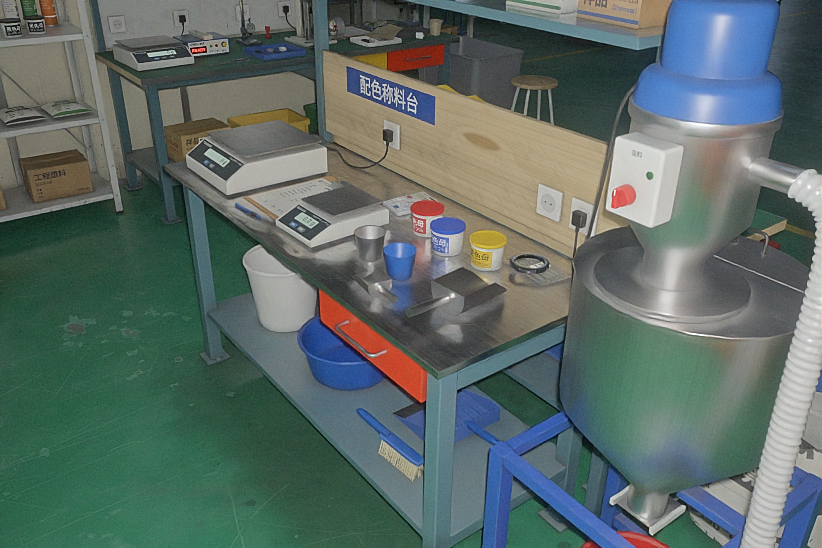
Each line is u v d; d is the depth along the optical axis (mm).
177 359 2915
